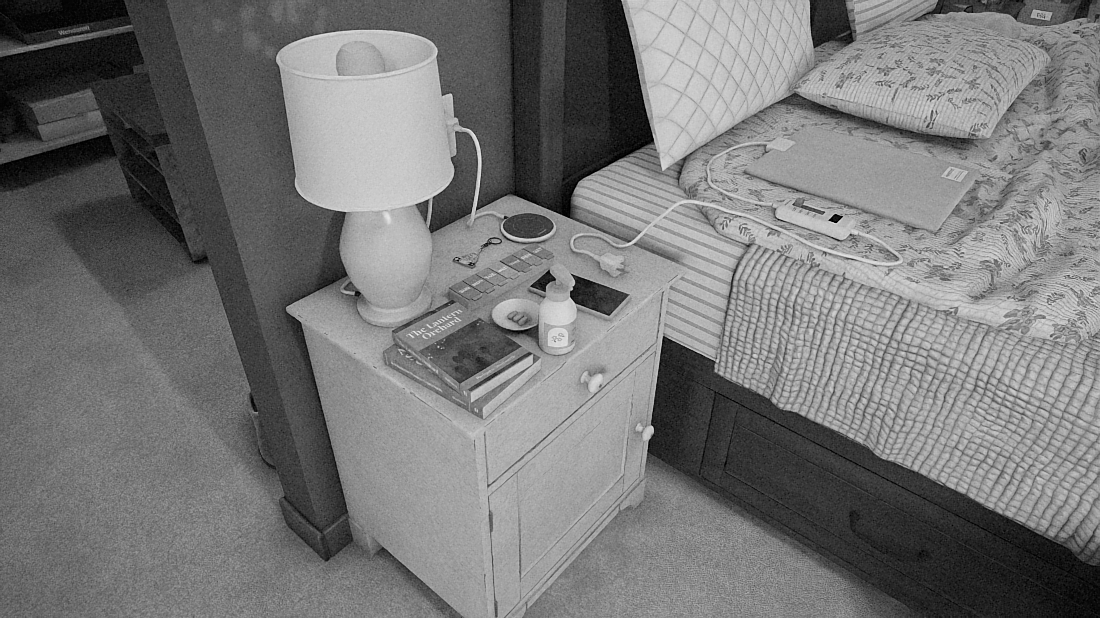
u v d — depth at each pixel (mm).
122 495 1574
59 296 2172
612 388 1230
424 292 1118
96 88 2373
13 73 3021
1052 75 1888
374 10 1040
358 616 1355
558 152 1392
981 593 1225
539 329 1022
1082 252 1133
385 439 1141
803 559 1472
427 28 1127
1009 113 1686
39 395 1824
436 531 1177
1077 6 3788
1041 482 1032
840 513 1351
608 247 1272
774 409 1334
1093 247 1154
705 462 1529
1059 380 972
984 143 1519
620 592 1405
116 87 2384
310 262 1131
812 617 1369
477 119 1296
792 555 1480
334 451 1326
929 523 1225
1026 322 1025
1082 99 1678
